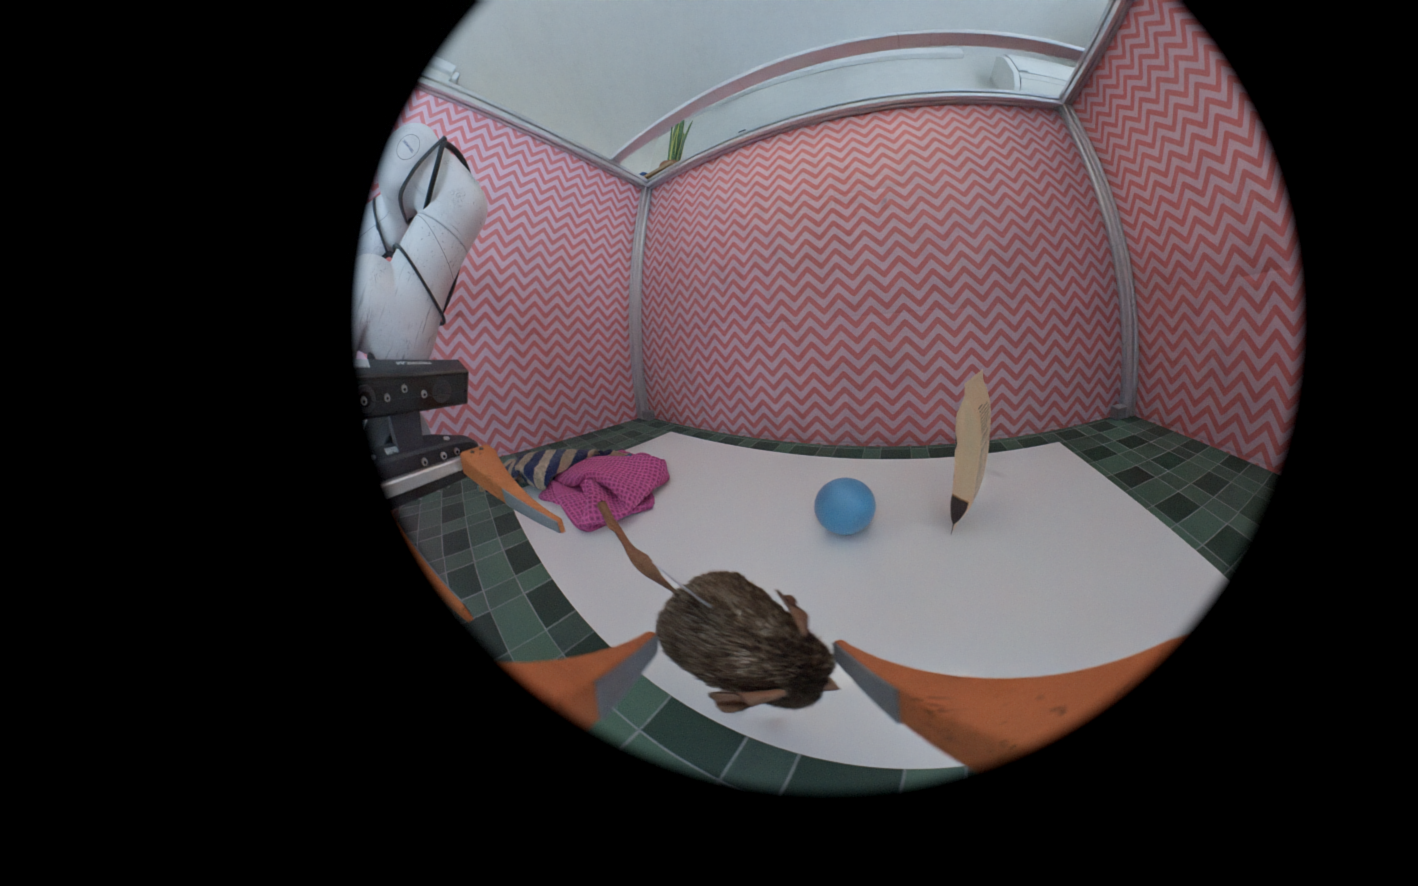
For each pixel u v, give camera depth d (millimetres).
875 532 221
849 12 663
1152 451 162
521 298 308
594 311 508
